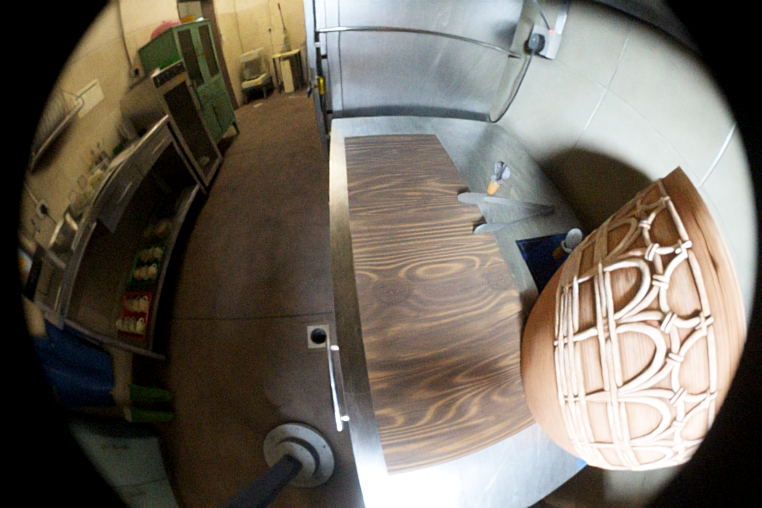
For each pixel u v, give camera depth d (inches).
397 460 6.97
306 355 37.89
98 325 17.87
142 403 21.34
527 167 20.06
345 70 19.14
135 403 20.16
